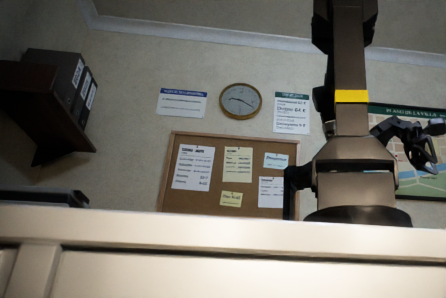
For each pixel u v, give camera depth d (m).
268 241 0.173
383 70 2.888
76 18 2.470
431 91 2.869
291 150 2.456
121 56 2.587
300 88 2.698
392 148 2.586
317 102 0.815
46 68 1.760
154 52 2.643
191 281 0.162
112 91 2.461
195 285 0.161
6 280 0.154
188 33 2.734
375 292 0.173
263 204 2.269
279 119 2.554
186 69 2.621
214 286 0.162
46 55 1.935
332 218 0.390
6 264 0.156
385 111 2.712
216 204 2.226
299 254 0.174
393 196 0.442
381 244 0.182
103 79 2.489
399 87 2.839
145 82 2.527
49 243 0.158
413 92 2.839
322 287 0.170
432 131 1.096
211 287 0.162
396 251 0.182
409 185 2.482
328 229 0.180
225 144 2.403
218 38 2.763
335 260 0.184
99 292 0.154
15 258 0.153
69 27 2.390
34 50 1.938
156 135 2.374
